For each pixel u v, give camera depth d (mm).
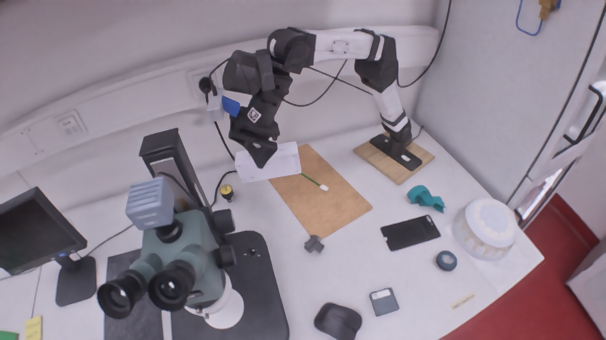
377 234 682
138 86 559
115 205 771
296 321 529
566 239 1354
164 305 223
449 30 745
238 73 397
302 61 434
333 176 837
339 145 951
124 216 739
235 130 477
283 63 456
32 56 425
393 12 734
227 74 420
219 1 562
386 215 725
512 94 605
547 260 1274
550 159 569
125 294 220
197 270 287
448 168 850
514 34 529
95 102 532
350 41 481
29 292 510
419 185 745
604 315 821
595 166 1182
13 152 483
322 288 583
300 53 423
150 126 713
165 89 594
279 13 637
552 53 445
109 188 786
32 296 503
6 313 442
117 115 581
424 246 647
